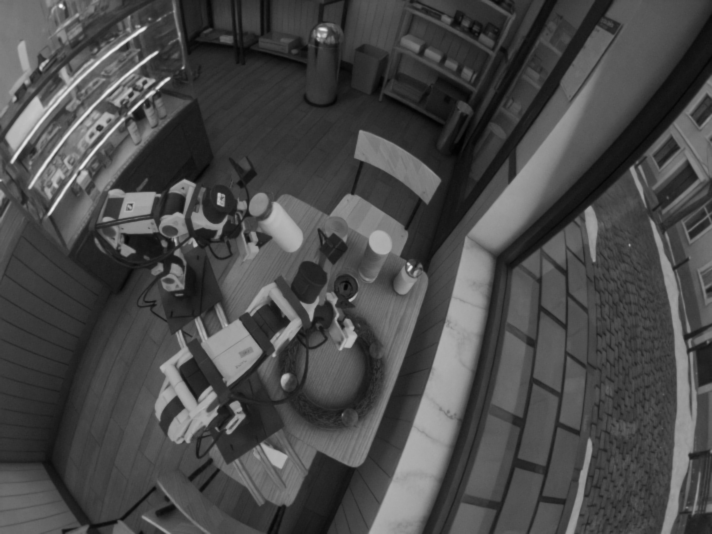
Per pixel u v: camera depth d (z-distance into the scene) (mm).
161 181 1258
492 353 877
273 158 1867
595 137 507
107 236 330
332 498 1143
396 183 2017
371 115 2306
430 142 2336
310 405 616
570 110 506
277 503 739
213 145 1809
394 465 753
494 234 1039
